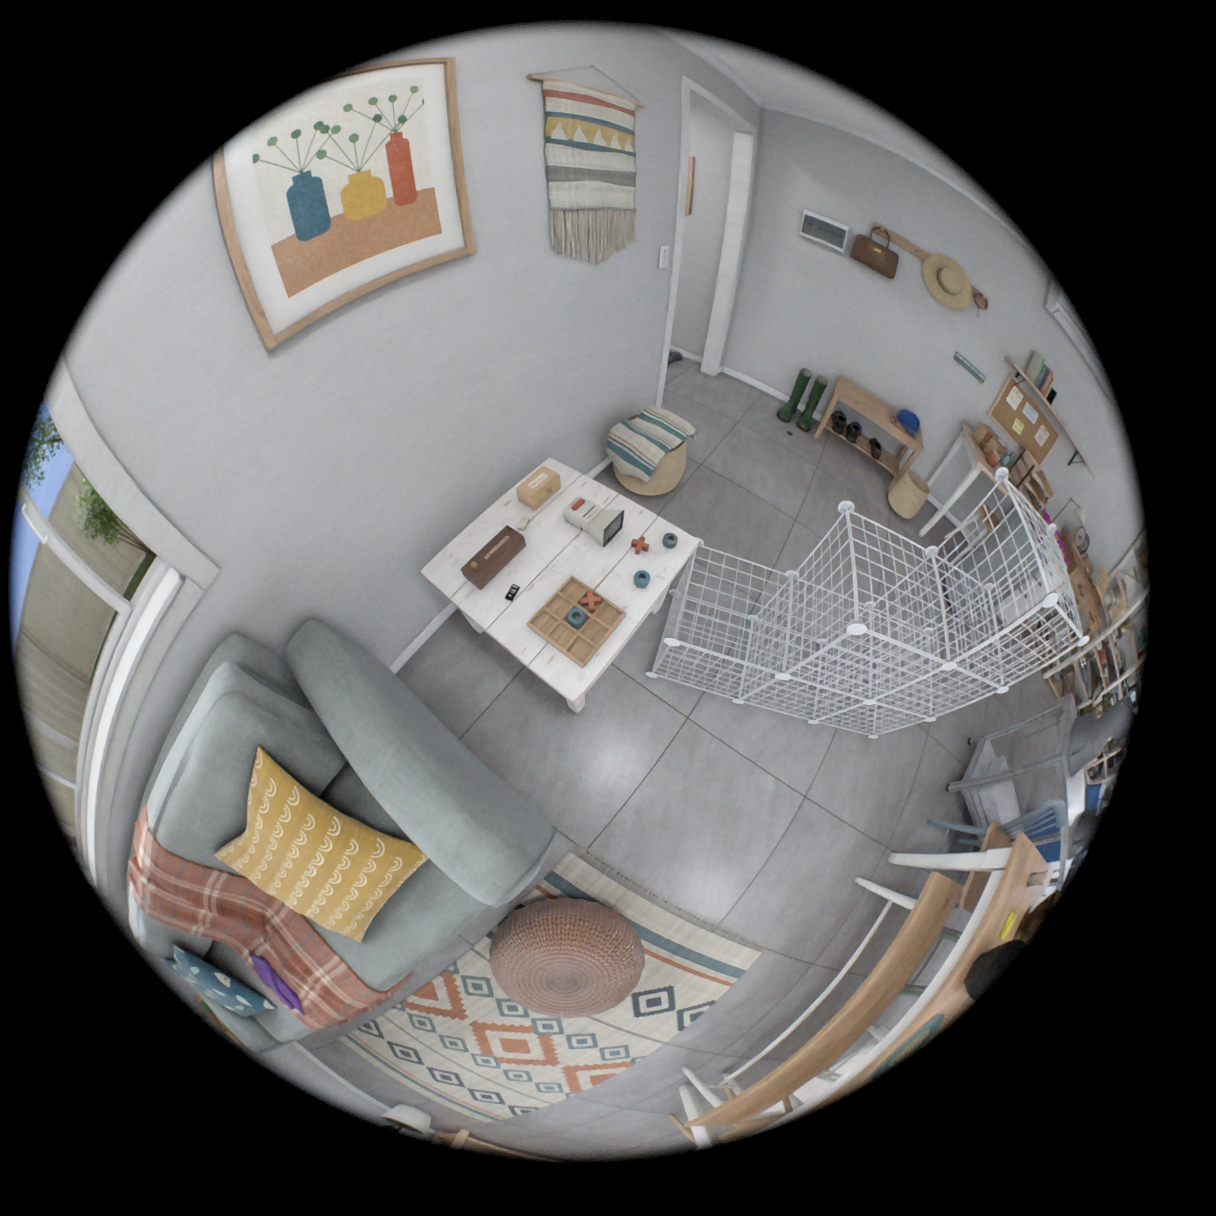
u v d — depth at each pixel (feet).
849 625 1.951
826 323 5.004
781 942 2.404
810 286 4.555
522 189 1.596
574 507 3.349
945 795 2.896
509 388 3.249
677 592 4.306
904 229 1.810
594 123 1.134
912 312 3.245
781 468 6.026
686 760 3.753
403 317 1.889
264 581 2.126
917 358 3.921
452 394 2.755
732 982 2.178
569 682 2.777
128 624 1.097
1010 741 2.884
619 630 2.977
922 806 2.935
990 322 1.722
